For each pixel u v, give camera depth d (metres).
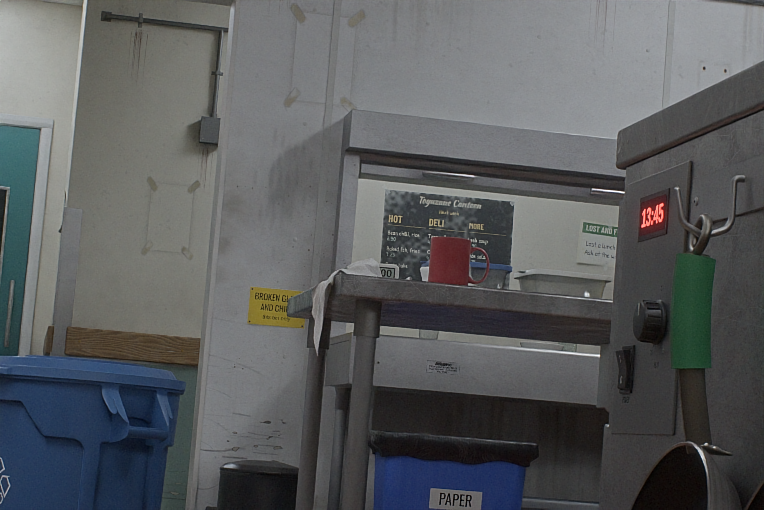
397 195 8.450
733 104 1.545
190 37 8.338
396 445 5.600
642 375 1.709
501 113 6.649
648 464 1.678
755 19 6.861
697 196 1.609
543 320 3.837
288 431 6.411
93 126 8.223
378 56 6.583
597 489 6.597
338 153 6.527
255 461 6.116
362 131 6.374
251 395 6.398
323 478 6.420
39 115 9.724
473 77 6.641
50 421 5.095
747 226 1.499
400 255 8.429
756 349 1.455
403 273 8.425
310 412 4.277
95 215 8.192
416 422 6.497
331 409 6.445
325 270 6.483
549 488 6.565
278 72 6.512
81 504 5.086
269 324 6.428
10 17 9.739
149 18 8.311
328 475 6.424
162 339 8.170
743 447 1.462
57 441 5.104
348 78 6.556
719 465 1.508
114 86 8.256
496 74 6.658
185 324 8.224
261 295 6.431
